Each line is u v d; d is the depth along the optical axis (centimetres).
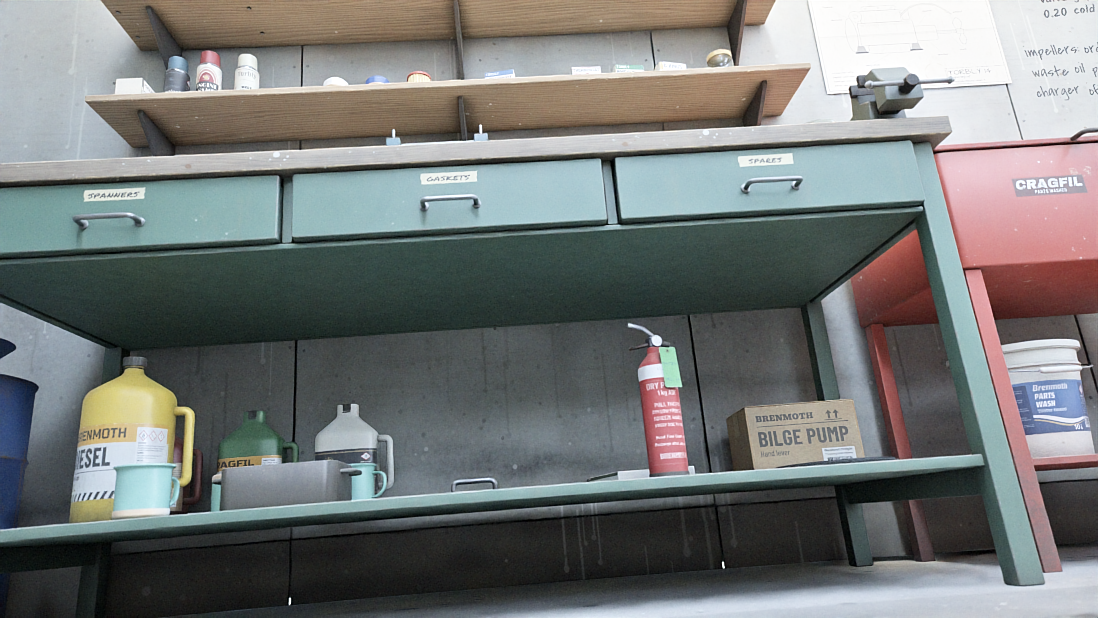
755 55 236.0
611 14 228.2
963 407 134.4
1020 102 233.6
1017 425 148.5
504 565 188.7
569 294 176.7
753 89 213.7
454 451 196.8
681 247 151.6
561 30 233.7
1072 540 194.9
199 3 211.1
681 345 207.2
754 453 169.6
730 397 203.3
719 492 177.6
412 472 194.8
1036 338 210.9
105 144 220.0
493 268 155.1
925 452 200.5
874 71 148.7
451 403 200.5
